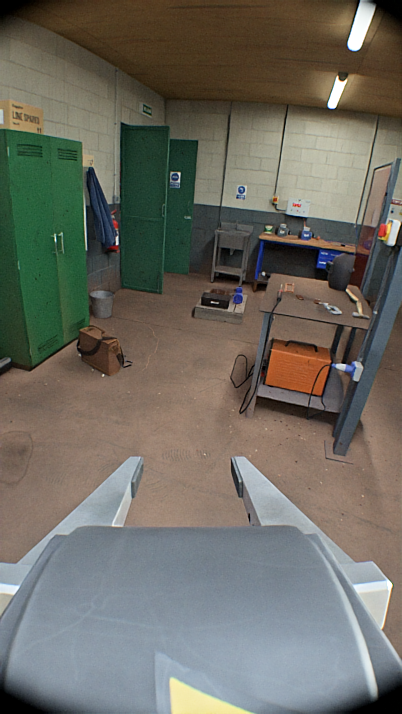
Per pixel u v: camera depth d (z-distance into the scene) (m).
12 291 2.472
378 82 3.164
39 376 2.731
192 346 3.471
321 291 2.608
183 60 3.311
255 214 5.531
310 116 4.715
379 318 1.760
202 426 2.345
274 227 5.536
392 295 1.687
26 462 1.908
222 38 2.662
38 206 2.425
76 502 1.706
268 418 2.489
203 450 2.135
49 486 1.777
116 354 2.769
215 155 5.307
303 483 1.952
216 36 2.629
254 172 5.265
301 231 5.049
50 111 2.855
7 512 1.598
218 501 1.796
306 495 1.873
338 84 3.242
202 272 6.187
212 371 3.042
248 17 2.206
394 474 2.053
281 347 2.416
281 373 2.419
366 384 1.924
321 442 2.293
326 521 1.721
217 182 5.476
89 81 3.258
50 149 2.395
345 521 1.725
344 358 3.263
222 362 3.213
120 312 4.162
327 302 2.355
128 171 4.352
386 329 1.766
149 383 2.779
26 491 1.728
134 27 2.520
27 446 2.023
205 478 1.932
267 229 5.397
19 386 2.579
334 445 2.190
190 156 5.222
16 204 2.212
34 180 2.320
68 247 2.893
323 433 2.382
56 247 2.672
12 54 2.248
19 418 2.246
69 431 2.184
